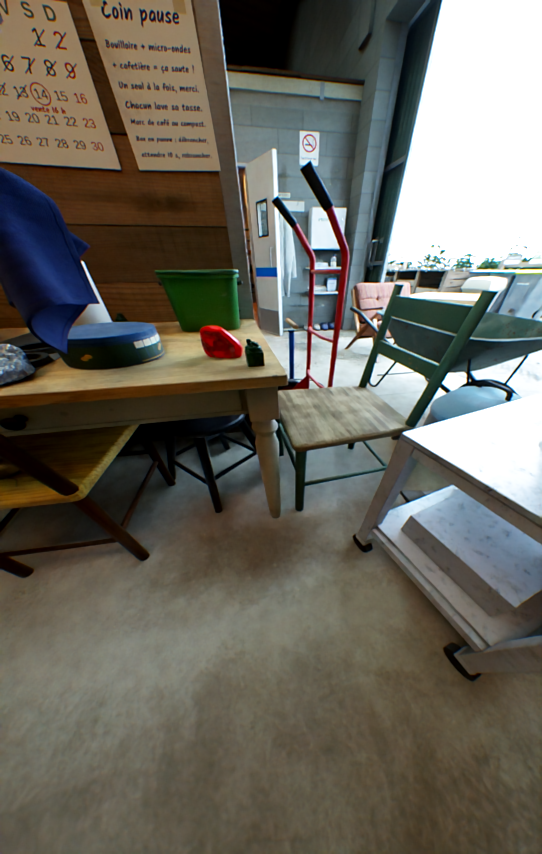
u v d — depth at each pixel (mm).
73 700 548
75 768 473
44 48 540
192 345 658
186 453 1285
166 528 912
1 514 904
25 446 694
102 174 681
